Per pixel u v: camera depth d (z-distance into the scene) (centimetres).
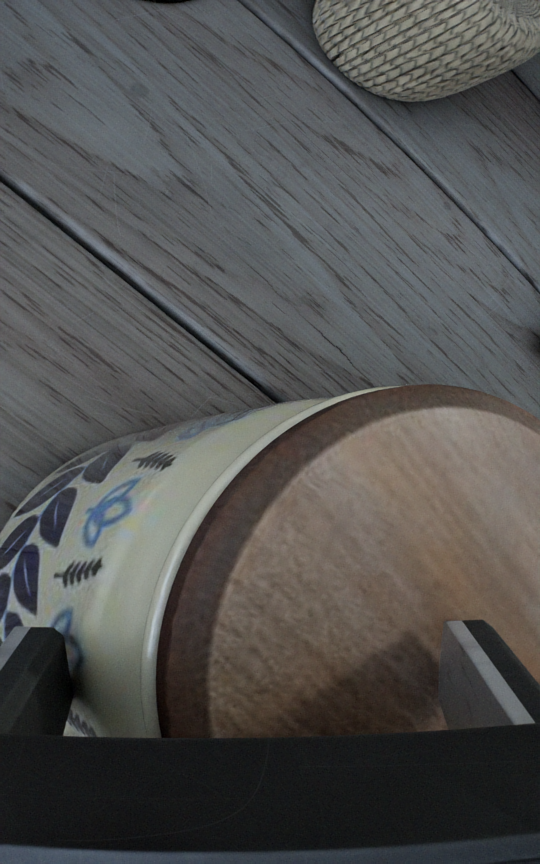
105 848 7.1
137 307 25.0
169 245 25.9
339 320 29.3
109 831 7.4
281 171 28.8
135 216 25.4
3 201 23.0
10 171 23.3
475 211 34.4
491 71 29.0
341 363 29.1
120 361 24.5
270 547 14.2
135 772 8.5
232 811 7.8
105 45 25.5
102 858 7.0
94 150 24.8
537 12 27.6
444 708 15.3
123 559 15.7
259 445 15.3
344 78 31.3
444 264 32.8
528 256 36.1
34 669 13.5
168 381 25.3
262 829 7.5
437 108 34.2
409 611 15.7
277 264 28.2
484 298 33.9
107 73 25.4
